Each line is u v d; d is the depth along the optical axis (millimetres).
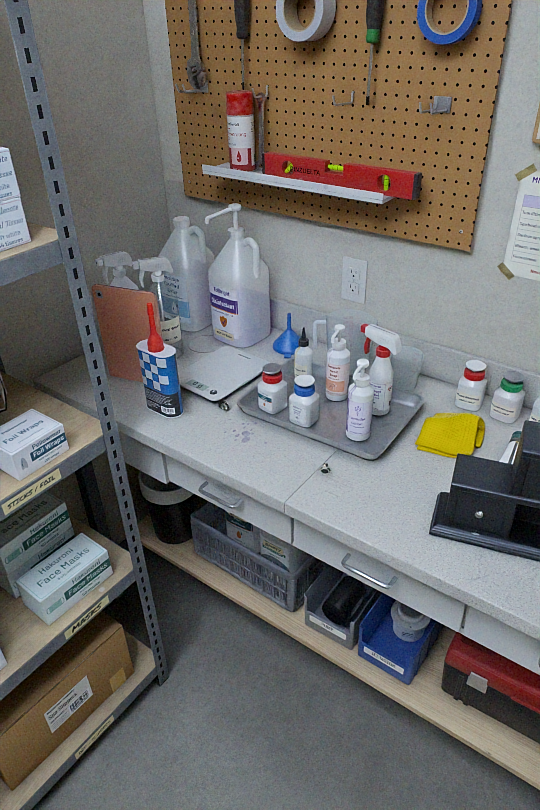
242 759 1650
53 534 1495
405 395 1432
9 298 1504
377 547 1079
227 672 1861
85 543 1493
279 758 1650
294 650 1917
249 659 1895
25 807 1487
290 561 1770
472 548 1071
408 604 1155
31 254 1017
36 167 1450
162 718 1748
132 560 1512
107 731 1721
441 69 1179
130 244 1761
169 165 1747
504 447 1301
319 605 1787
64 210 1038
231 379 1519
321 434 1304
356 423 1296
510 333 1375
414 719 1728
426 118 1239
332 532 1132
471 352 1456
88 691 1614
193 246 1673
